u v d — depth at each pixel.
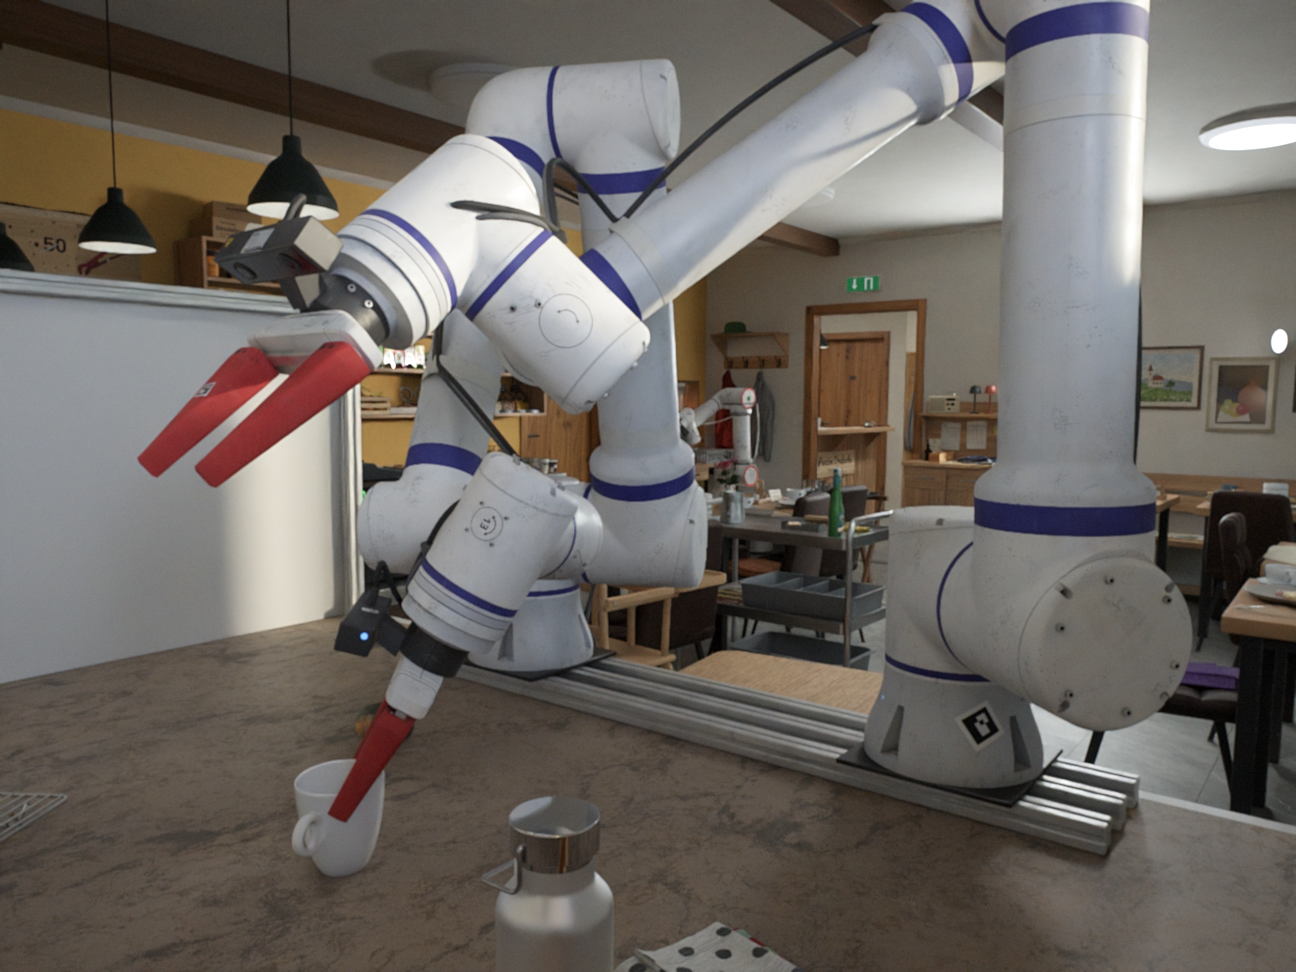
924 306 7.383
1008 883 0.885
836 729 1.208
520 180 0.764
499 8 3.219
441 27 3.388
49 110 4.355
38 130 4.355
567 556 0.940
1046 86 0.817
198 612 1.713
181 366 1.660
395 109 4.314
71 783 1.097
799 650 4.083
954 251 7.225
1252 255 6.057
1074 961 0.762
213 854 0.929
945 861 0.926
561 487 0.868
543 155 1.197
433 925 0.807
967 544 0.981
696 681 1.408
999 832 0.989
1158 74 3.819
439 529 0.884
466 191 0.734
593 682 1.433
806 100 0.932
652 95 1.145
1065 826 0.958
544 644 1.442
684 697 1.332
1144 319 6.462
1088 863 0.924
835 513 3.578
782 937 0.793
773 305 8.223
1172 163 5.239
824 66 3.755
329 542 1.919
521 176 0.765
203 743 1.226
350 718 1.325
